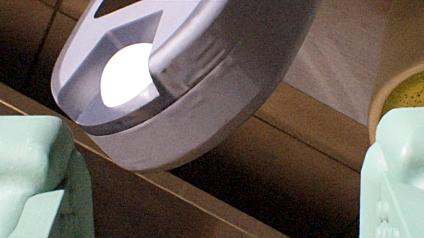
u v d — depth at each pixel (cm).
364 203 19.1
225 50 29.5
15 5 198.9
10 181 18.1
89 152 178.5
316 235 216.4
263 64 30.1
